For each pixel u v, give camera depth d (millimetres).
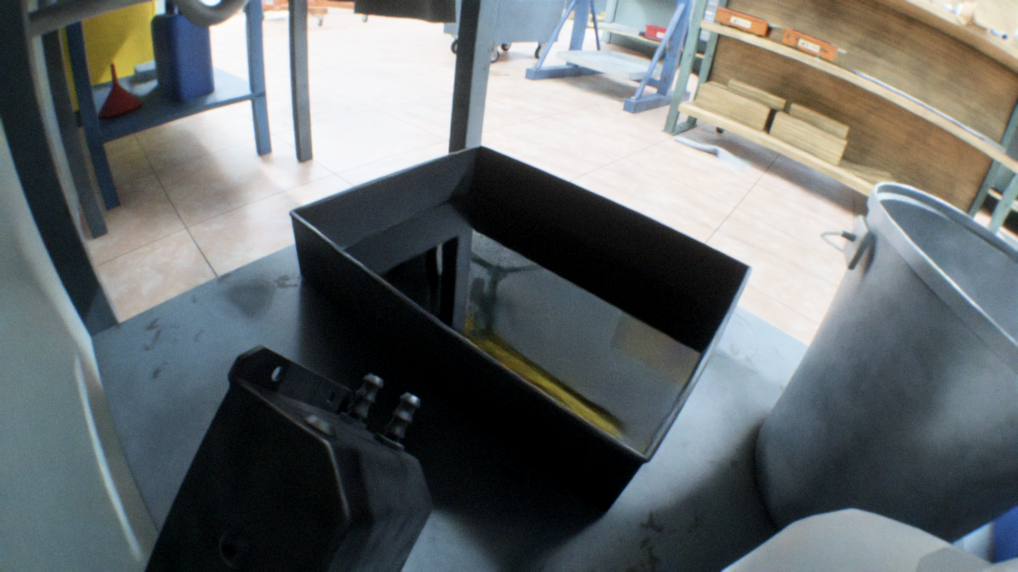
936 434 163
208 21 550
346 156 1176
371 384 257
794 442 282
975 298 276
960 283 288
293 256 504
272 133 1277
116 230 772
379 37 3032
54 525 128
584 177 1242
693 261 499
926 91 1194
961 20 816
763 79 1655
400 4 870
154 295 643
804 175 1678
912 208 290
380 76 1971
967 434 145
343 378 375
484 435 349
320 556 132
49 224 271
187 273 704
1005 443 126
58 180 265
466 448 337
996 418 130
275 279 466
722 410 394
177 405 313
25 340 209
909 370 181
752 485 326
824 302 893
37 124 229
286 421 156
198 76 952
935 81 1151
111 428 353
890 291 200
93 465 239
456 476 315
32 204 250
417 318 348
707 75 1797
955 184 1233
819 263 1043
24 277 254
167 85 945
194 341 373
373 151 1220
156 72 1072
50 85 520
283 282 464
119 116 852
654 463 342
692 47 1528
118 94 846
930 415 166
